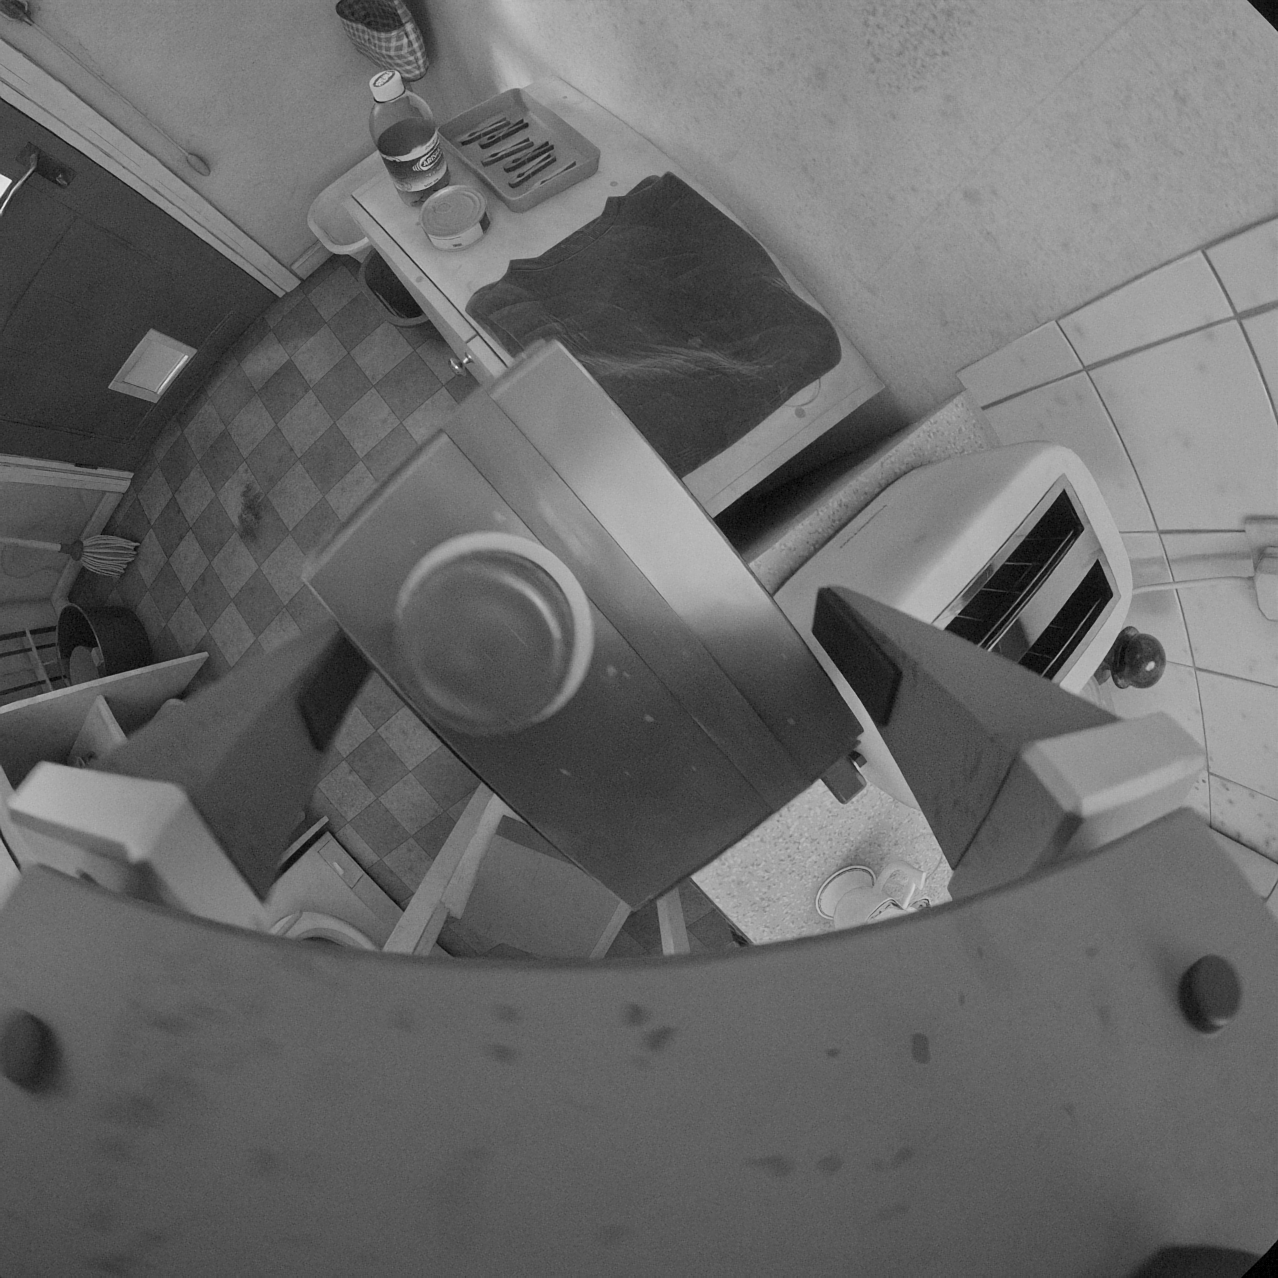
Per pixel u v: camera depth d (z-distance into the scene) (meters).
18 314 0.479
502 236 0.514
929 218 0.302
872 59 0.198
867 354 0.531
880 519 0.365
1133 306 0.191
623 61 0.376
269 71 0.493
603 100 0.472
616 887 0.095
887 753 0.271
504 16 0.387
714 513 0.562
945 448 0.430
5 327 0.466
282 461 1.286
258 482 1.291
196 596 1.329
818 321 0.472
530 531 0.080
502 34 0.433
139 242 0.644
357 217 0.503
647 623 0.084
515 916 1.121
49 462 0.876
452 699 0.072
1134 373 0.226
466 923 1.124
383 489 0.078
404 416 1.280
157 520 1.293
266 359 1.241
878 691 0.077
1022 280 0.271
